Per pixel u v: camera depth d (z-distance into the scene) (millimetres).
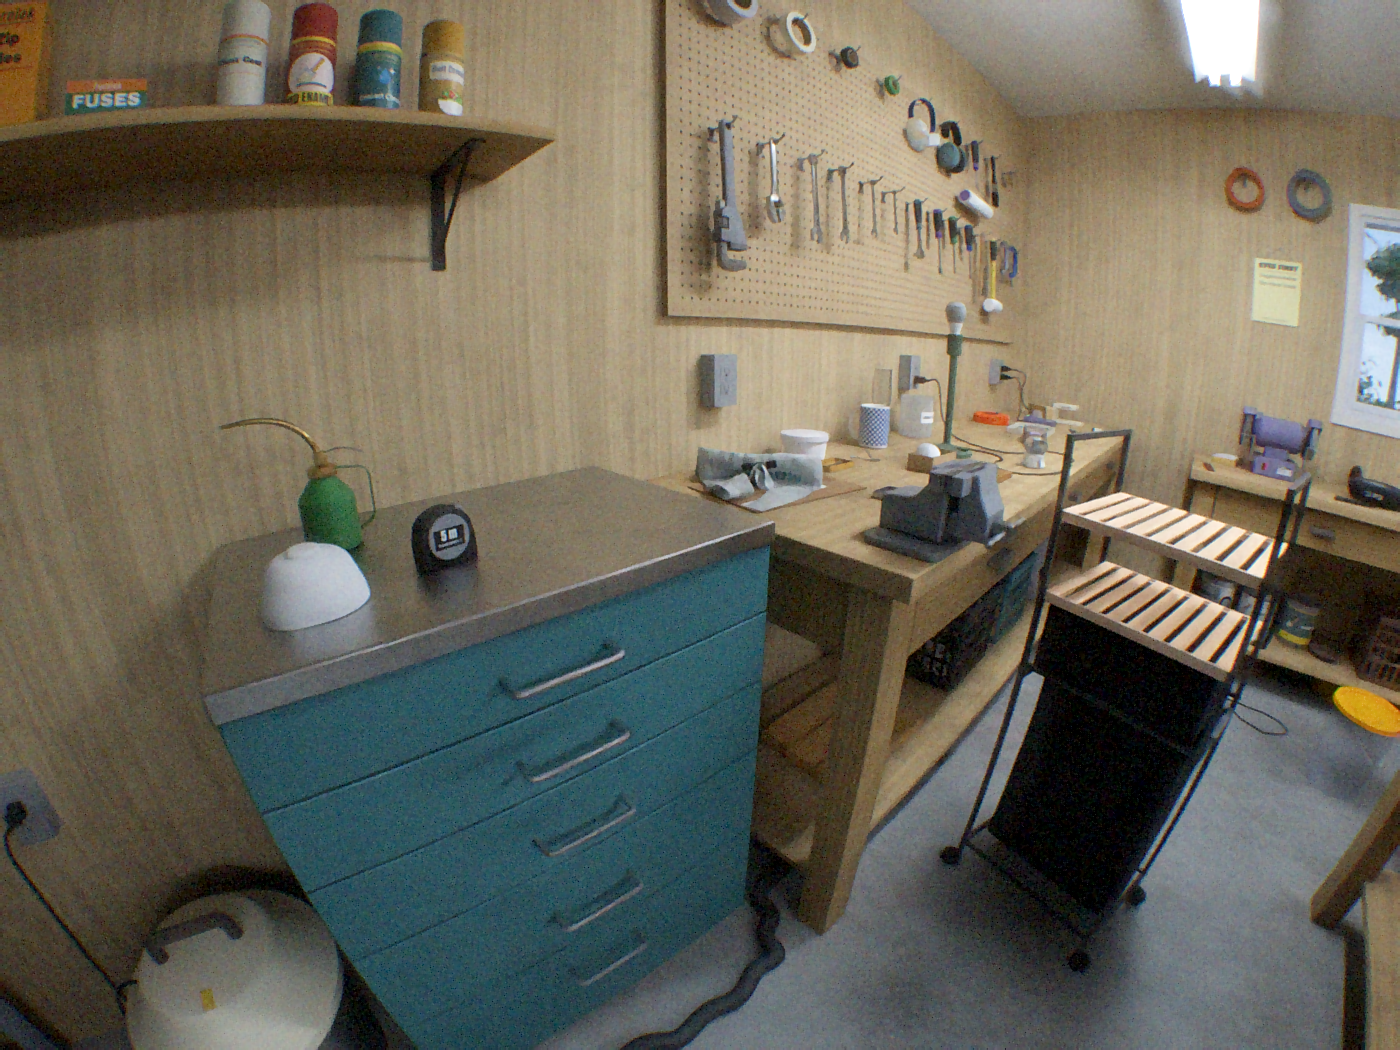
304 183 640
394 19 549
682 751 772
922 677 1660
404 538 710
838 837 938
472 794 556
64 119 293
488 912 605
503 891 614
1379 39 629
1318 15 703
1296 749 1265
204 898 576
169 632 653
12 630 479
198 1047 391
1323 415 1510
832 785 926
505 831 596
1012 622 1948
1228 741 1395
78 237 451
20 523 475
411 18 644
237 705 373
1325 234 1314
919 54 1512
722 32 993
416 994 553
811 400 1511
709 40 980
